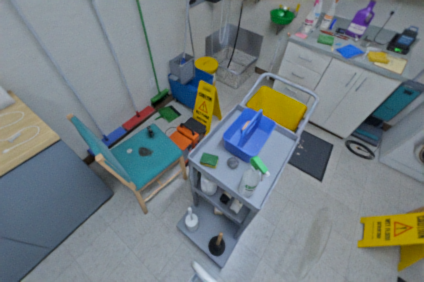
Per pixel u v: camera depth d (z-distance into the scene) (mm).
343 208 1789
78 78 1468
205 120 2121
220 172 1000
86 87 1550
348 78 1785
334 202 1820
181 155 1516
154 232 1595
